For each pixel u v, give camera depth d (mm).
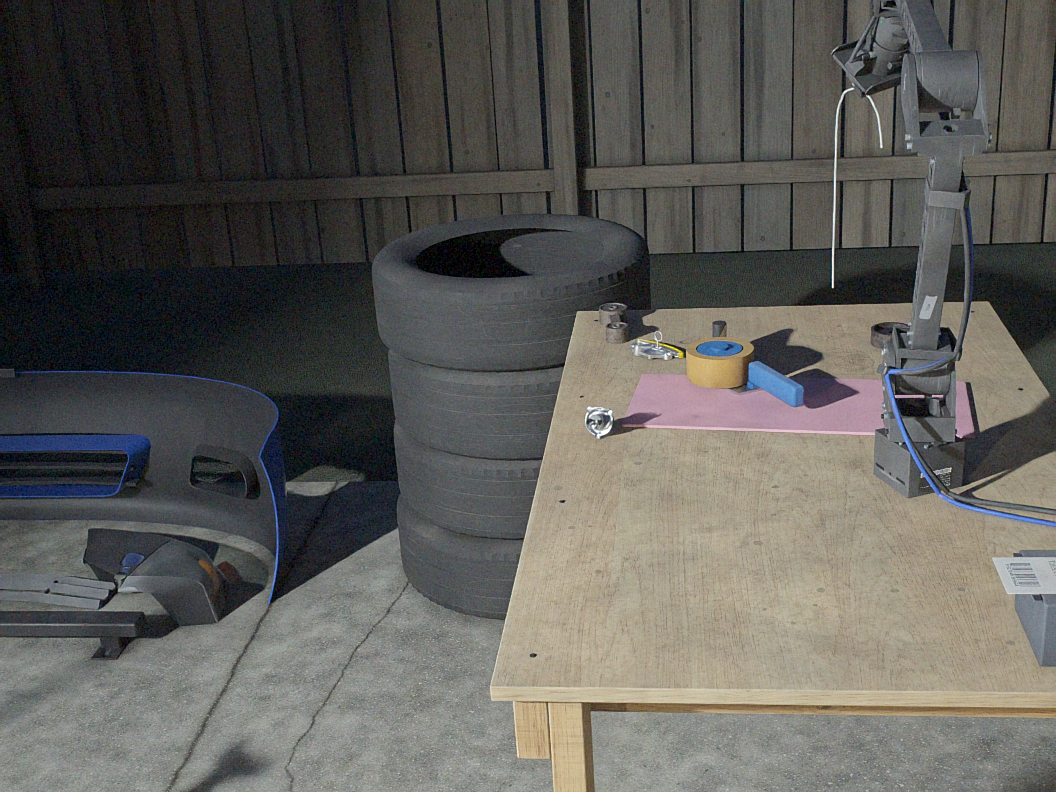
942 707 1504
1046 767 2480
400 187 5704
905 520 1716
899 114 5403
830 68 5367
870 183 5523
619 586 1608
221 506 3597
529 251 3383
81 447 3580
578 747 1472
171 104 5733
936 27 1687
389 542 3467
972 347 2269
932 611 1513
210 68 5655
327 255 5905
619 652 1476
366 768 2605
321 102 5655
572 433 2040
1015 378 2131
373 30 5526
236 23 5572
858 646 1458
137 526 3645
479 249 3373
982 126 1527
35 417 3664
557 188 5541
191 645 3063
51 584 3305
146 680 2941
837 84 5387
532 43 5469
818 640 1473
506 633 1527
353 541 3484
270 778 2595
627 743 2626
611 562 1664
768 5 5300
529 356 2822
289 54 5589
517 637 1518
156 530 3616
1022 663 1409
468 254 3368
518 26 5450
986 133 1516
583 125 5571
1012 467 1838
